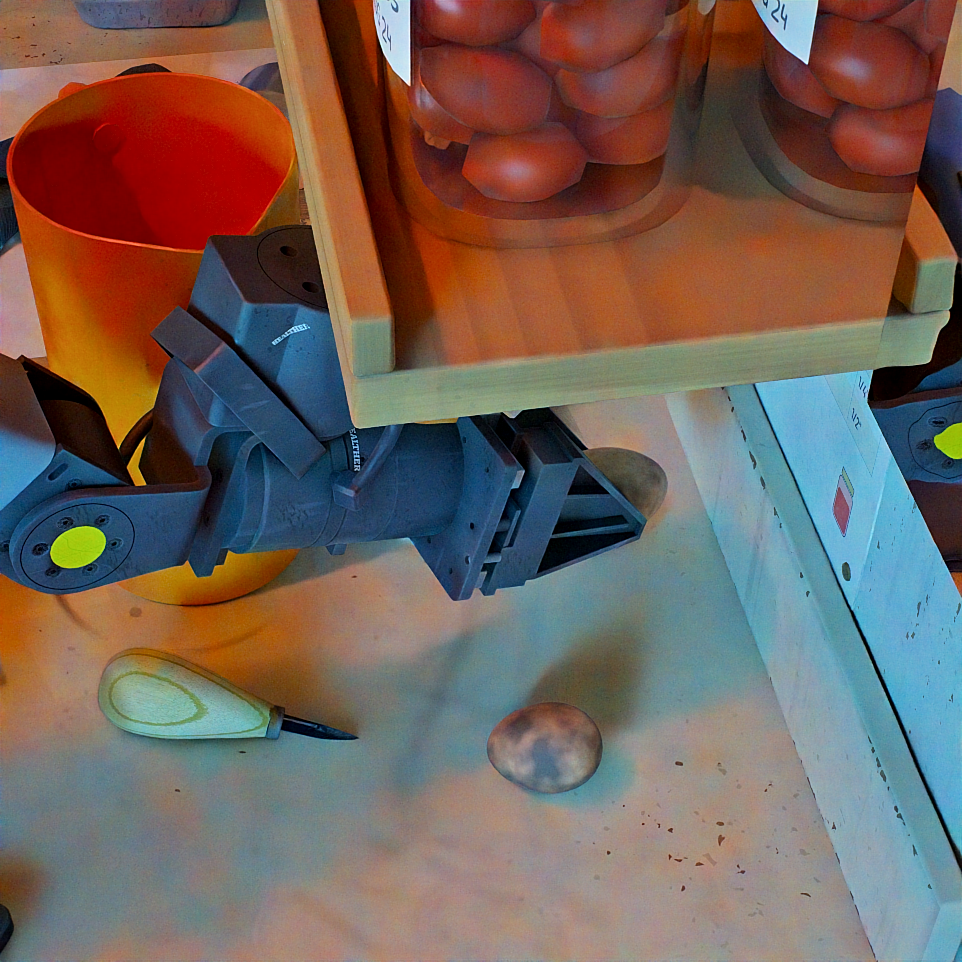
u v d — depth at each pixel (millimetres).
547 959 816
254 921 826
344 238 505
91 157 882
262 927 824
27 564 690
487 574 797
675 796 877
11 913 826
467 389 505
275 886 839
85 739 893
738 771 888
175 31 1320
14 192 802
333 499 746
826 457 850
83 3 1293
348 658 930
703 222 545
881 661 817
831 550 858
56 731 896
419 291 521
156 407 743
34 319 1101
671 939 824
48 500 679
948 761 754
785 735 903
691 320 515
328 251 518
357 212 513
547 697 916
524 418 849
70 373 855
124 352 826
